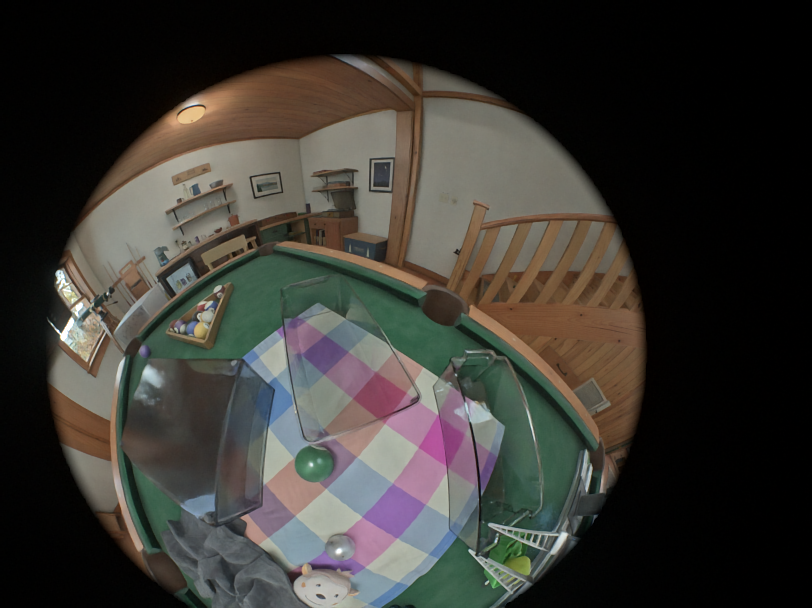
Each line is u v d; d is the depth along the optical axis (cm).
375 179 138.4
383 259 223.7
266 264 65.2
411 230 172.1
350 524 14.6
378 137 80.2
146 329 39.0
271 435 23.0
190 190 75.2
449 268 173.7
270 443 22.2
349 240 207.9
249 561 7.5
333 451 21.8
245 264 69.9
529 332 75.2
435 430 22.8
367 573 8.3
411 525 13.6
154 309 68.2
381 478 19.0
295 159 148.2
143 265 87.4
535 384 22.9
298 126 73.0
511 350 27.0
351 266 48.4
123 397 19.2
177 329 35.0
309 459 16.6
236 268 68.3
